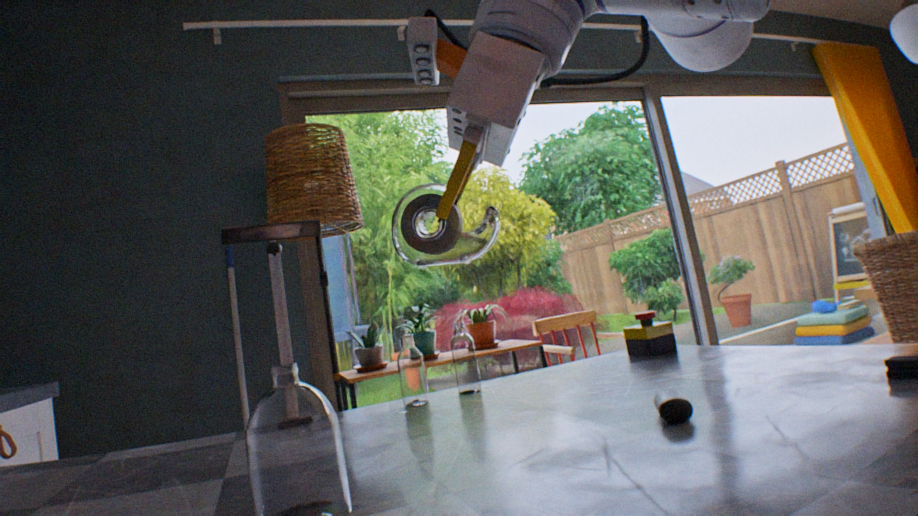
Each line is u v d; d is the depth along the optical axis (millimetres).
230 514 448
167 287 2012
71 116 2041
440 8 2598
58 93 2044
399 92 2569
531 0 432
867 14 3488
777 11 3340
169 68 2187
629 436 494
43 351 1845
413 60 475
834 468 312
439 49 471
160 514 464
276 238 873
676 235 2874
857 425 372
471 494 419
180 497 513
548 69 465
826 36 3457
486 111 408
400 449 593
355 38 2441
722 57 522
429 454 555
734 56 530
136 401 1898
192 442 794
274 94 2284
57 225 1948
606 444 484
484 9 458
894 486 254
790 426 416
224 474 586
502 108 407
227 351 2021
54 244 1931
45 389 1209
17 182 1936
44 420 1212
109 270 1967
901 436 320
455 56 470
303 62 2349
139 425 1883
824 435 374
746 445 400
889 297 1349
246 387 2012
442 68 485
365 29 2465
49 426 1235
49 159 1986
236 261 2100
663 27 462
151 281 2001
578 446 495
